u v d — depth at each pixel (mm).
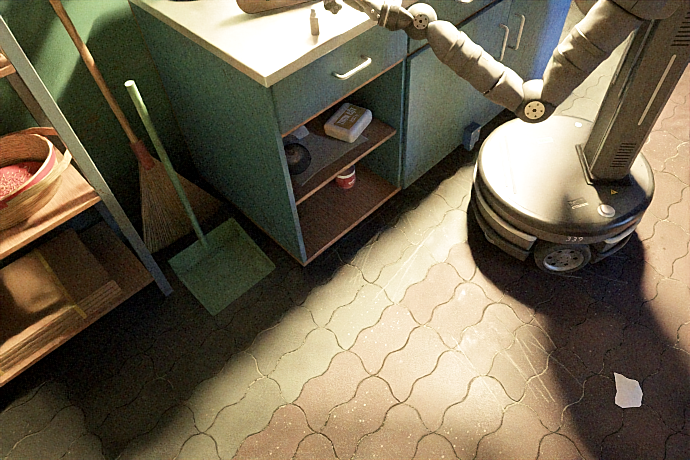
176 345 1520
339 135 1534
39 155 1309
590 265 1612
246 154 1389
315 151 1534
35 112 1337
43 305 1416
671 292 1531
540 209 1437
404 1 1201
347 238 1745
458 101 1701
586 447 1264
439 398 1367
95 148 1580
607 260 1620
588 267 1608
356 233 1757
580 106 2127
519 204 1454
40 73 1347
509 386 1376
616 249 1524
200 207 1790
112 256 1606
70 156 1243
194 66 1292
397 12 1021
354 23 1129
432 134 1697
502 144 1623
